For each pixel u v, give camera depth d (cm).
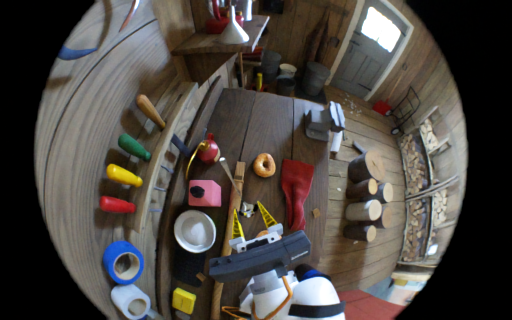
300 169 52.7
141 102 18.8
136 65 16.8
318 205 47.7
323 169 53.6
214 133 59.6
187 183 50.1
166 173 37.1
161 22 17.6
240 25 29.5
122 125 18.3
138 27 11.6
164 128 27.8
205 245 37.3
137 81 18.9
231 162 54.4
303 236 13.3
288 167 53.1
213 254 40.2
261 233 41.4
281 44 160.0
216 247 41.4
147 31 14.5
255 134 59.6
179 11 20.3
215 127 60.8
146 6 9.1
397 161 149.8
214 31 29.1
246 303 26.6
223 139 58.4
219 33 29.5
